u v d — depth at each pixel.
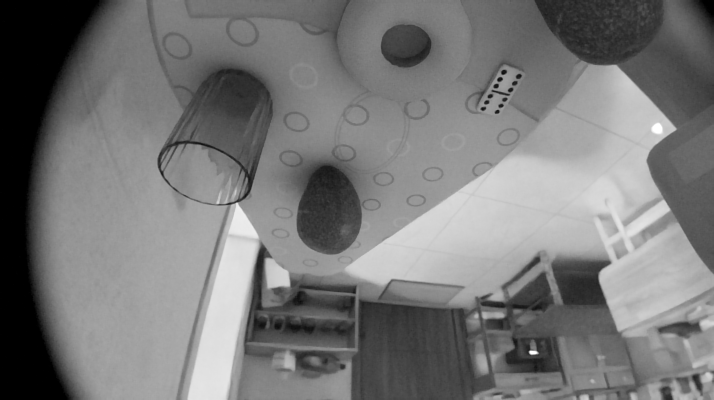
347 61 0.229
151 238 0.406
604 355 3.040
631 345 3.178
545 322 2.248
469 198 1.778
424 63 0.240
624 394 2.951
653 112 1.338
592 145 1.496
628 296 1.552
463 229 2.025
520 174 1.642
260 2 0.218
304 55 0.256
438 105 0.302
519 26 0.243
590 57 0.196
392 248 2.168
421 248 2.188
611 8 0.163
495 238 2.133
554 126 1.398
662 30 0.304
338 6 0.226
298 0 0.220
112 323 0.320
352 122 0.313
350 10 0.202
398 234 2.033
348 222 0.340
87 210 0.250
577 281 2.393
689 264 1.293
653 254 1.464
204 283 0.755
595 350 3.026
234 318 1.688
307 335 2.522
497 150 0.352
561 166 1.607
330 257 0.521
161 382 0.507
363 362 2.560
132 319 0.373
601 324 2.424
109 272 0.304
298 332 2.510
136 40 0.269
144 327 0.416
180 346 0.609
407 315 2.932
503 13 0.235
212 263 0.788
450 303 3.034
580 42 0.189
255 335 2.380
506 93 0.288
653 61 0.349
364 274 2.456
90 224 0.258
